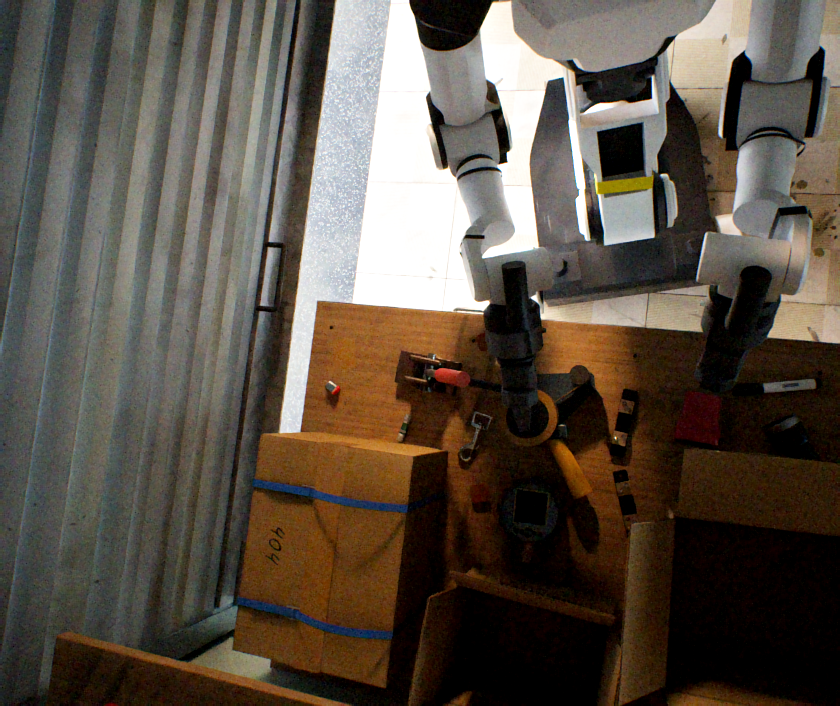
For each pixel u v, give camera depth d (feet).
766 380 3.818
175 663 2.415
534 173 6.396
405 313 4.428
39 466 3.208
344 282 7.428
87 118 3.293
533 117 7.021
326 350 4.555
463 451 4.217
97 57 3.313
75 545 3.446
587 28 2.922
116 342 3.580
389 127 7.447
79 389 3.386
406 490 3.544
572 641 3.959
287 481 3.729
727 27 6.582
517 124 7.060
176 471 4.184
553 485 4.000
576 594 3.856
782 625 3.678
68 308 3.265
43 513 3.231
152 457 3.951
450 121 3.576
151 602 4.113
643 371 3.998
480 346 4.242
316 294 7.506
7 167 2.870
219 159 4.296
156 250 3.807
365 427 4.433
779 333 6.220
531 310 3.418
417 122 7.363
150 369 3.876
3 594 3.060
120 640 3.870
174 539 4.223
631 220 4.651
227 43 4.307
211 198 4.271
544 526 3.919
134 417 3.769
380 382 4.432
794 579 3.681
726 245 2.775
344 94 7.631
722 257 2.770
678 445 3.912
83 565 3.510
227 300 4.520
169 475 4.159
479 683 3.907
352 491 3.621
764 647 3.691
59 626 3.411
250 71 4.558
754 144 3.054
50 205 3.097
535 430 3.954
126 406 3.717
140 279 3.744
